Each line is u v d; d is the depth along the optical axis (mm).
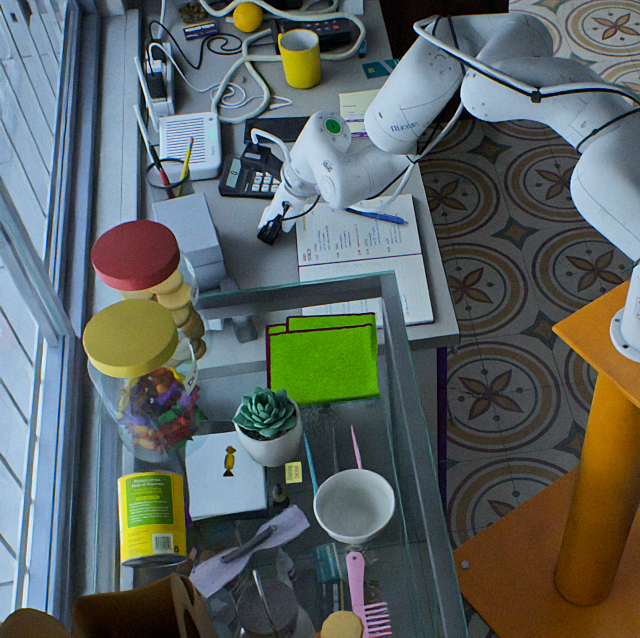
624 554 2242
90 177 1801
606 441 1651
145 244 1189
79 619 855
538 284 2751
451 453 2427
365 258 1709
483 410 2501
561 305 2704
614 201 1178
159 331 1108
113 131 1900
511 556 2245
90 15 2087
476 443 2443
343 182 1471
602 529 1879
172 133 1882
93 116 1903
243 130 1931
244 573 1689
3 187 1306
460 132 3141
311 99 1983
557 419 2481
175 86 2017
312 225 1760
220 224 1777
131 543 1086
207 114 1913
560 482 2357
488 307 2705
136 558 1087
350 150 1889
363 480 1179
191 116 1911
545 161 3052
